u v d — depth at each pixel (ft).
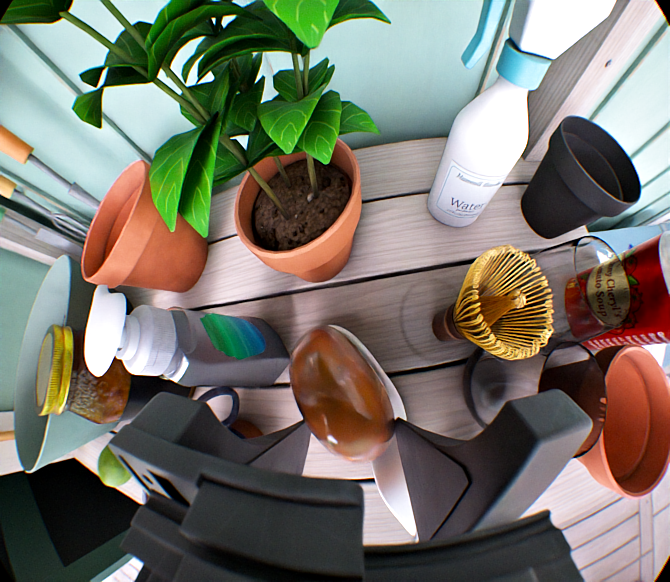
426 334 0.642
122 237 0.462
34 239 0.718
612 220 1.609
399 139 0.960
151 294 0.960
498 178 0.460
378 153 0.879
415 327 0.655
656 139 0.543
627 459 0.228
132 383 0.453
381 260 0.740
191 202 0.206
